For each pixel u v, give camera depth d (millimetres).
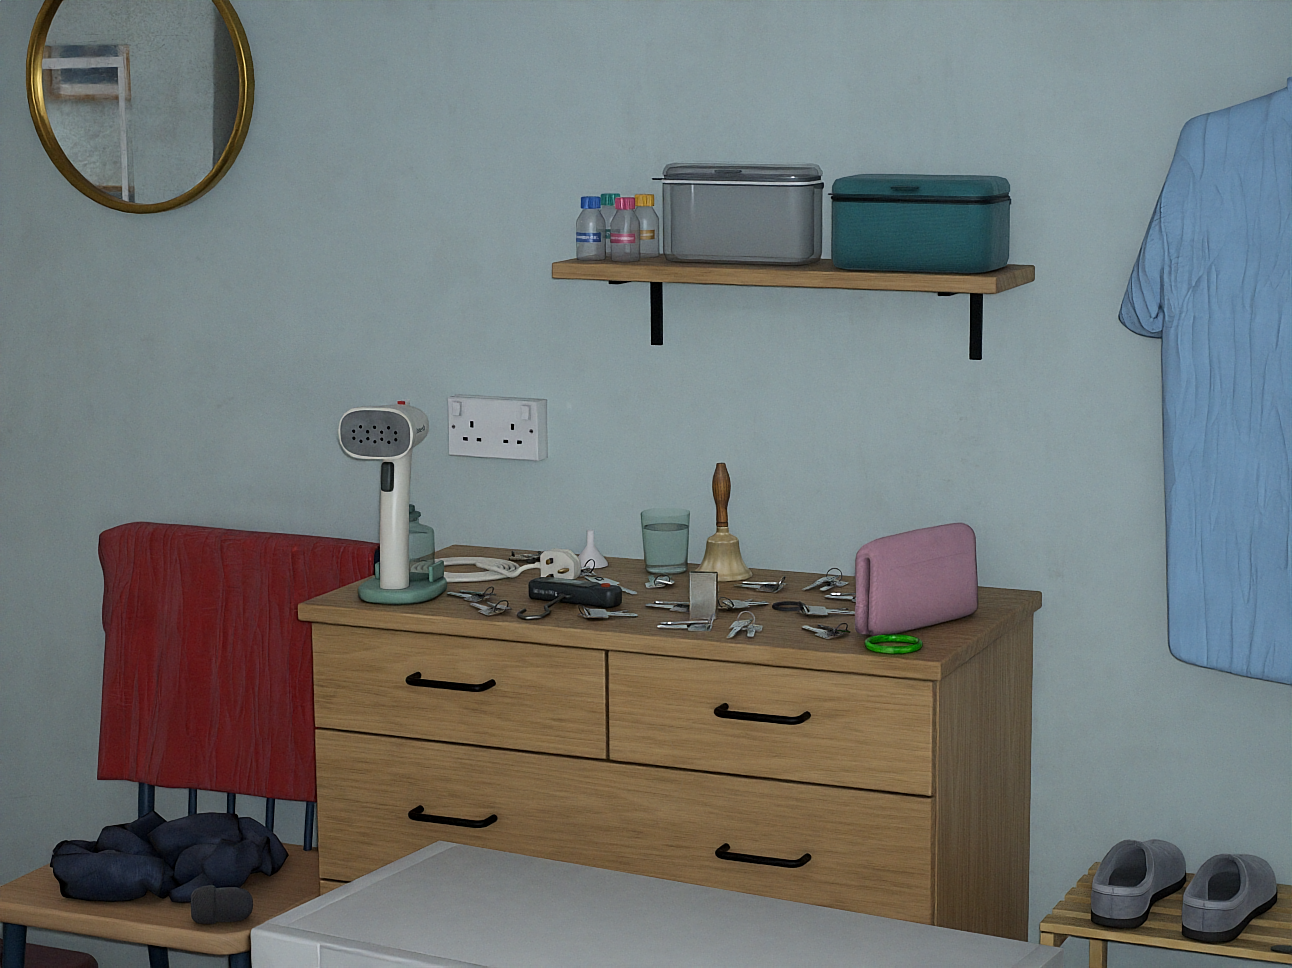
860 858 3395
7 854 4511
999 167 3642
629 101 3844
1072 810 3744
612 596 3609
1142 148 3560
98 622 4361
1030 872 3783
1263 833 3640
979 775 3521
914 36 3661
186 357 4213
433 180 3990
